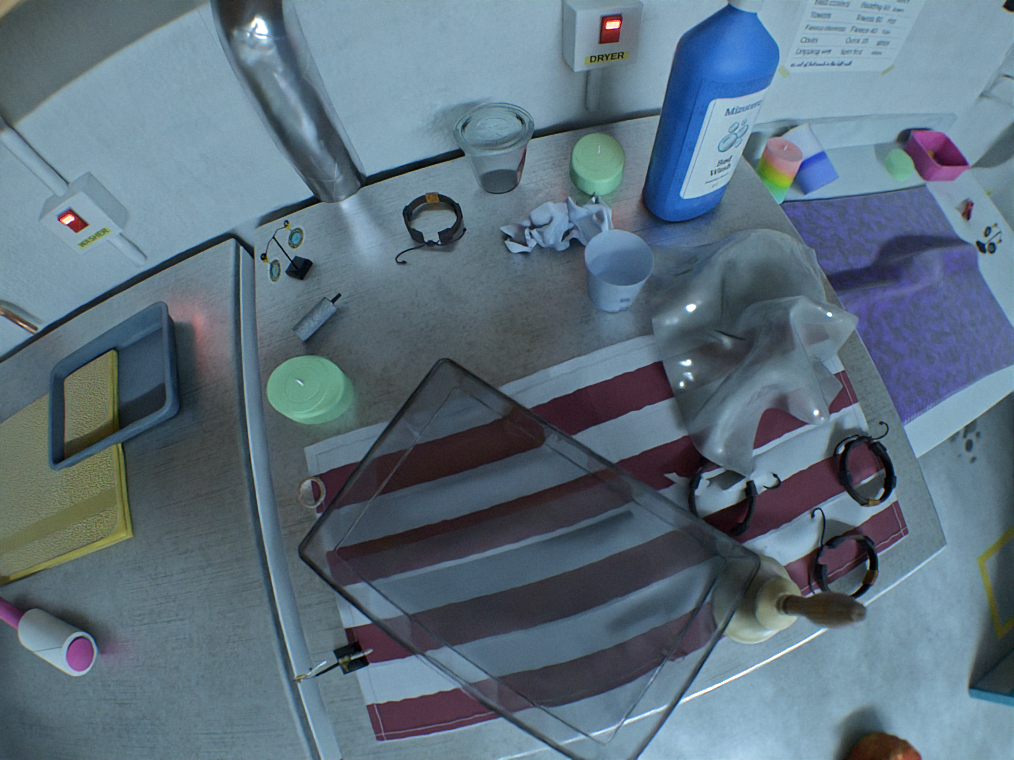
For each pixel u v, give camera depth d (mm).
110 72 314
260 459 474
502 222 518
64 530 403
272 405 430
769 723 1118
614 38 451
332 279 506
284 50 321
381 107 503
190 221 541
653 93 592
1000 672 959
